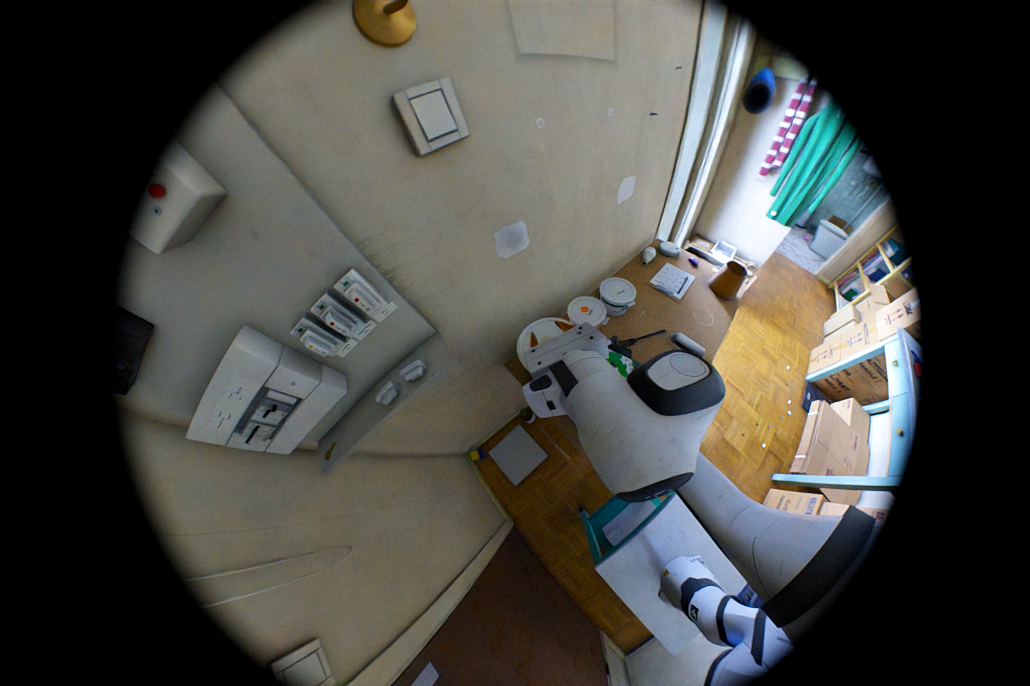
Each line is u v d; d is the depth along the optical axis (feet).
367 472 1.531
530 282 1.634
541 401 0.788
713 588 0.590
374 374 1.125
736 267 1.600
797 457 1.596
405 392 1.090
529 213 1.141
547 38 0.357
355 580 0.676
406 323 1.066
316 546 0.657
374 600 0.648
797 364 2.552
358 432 1.030
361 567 0.783
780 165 1.356
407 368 1.070
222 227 0.238
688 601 0.622
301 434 0.791
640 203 1.793
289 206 0.372
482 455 3.755
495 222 1.053
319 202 0.467
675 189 3.227
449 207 0.834
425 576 1.094
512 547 2.408
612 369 0.674
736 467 2.329
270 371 0.523
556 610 1.634
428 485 2.194
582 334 0.969
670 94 0.807
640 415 0.465
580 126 0.819
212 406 0.351
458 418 2.511
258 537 0.407
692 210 3.313
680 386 0.442
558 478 3.344
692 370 0.467
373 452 1.754
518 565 2.103
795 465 1.549
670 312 1.904
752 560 0.180
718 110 1.373
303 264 0.524
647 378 0.513
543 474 3.452
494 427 3.830
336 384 0.841
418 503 1.799
